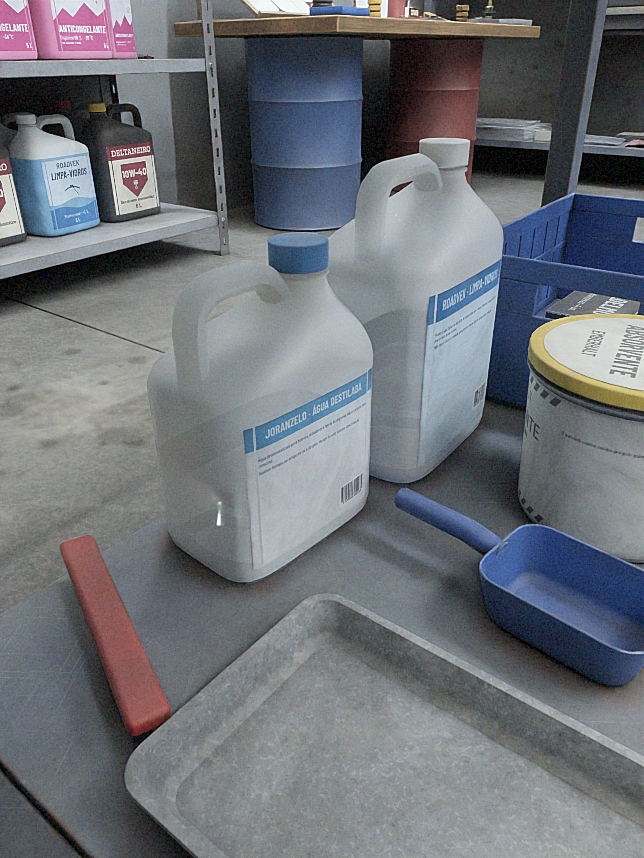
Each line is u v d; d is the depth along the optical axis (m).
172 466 0.504
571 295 0.875
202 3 1.721
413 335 0.557
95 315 1.576
